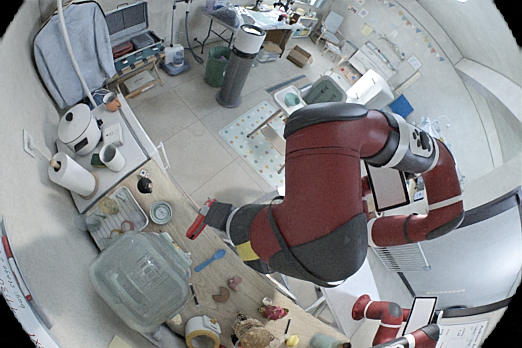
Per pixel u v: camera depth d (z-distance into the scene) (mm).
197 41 2106
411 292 1925
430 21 1669
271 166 1893
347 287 829
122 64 1122
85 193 487
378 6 2475
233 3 1876
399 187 487
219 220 275
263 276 870
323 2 2800
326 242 129
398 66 3240
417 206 1471
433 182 268
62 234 293
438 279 1325
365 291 854
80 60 567
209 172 1638
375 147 190
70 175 366
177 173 1525
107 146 543
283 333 578
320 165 148
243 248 217
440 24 1466
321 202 142
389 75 3275
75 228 396
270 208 194
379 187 572
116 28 991
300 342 571
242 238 216
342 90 1347
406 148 188
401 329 560
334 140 149
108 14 789
